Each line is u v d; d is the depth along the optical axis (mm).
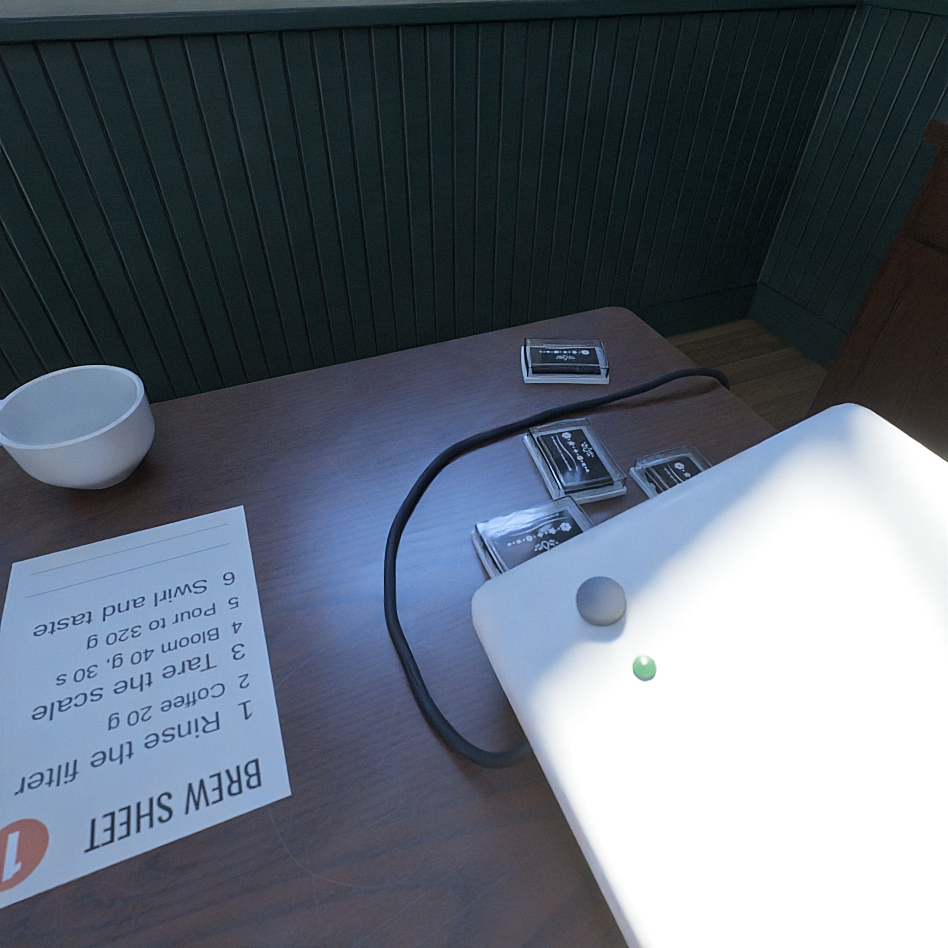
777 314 2314
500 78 1496
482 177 1638
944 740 190
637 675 222
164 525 404
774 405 2022
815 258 2112
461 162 1590
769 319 2355
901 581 225
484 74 1474
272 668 331
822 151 1987
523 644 240
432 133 1514
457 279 1809
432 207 1638
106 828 273
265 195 1453
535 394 518
